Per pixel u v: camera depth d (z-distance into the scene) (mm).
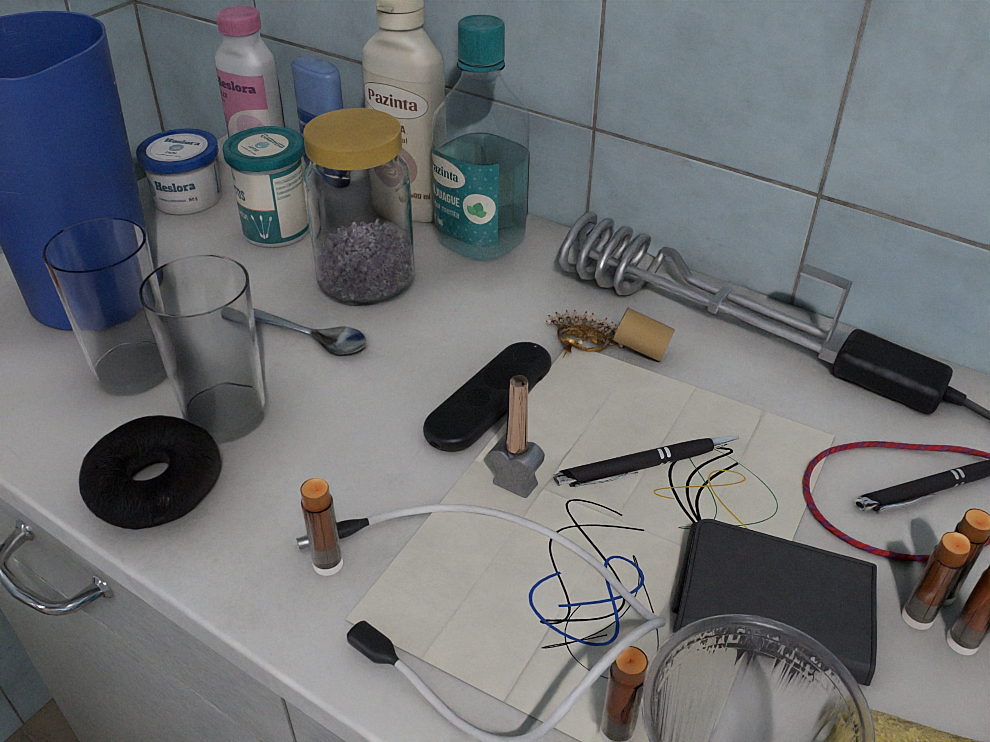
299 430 657
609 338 735
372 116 724
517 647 523
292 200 815
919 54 614
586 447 645
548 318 758
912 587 556
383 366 711
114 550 574
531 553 574
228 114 930
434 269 811
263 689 604
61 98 617
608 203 831
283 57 960
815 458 632
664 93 739
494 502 606
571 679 508
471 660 517
